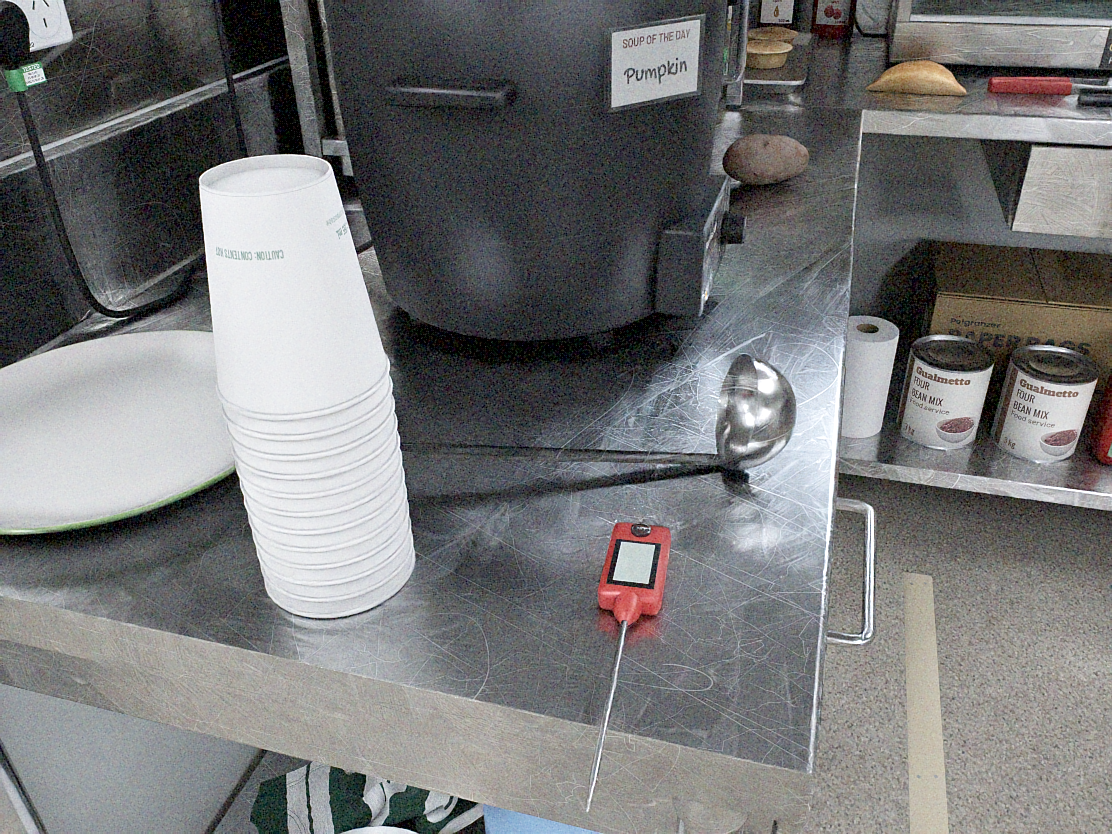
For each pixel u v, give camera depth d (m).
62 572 0.566
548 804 0.614
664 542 0.553
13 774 0.792
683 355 0.787
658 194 0.738
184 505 0.621
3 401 0.720
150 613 0.534
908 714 1.580
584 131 0.677
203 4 0.996
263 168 0.464
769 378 0.600
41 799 0.926
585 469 0.647
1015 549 1.937
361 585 0.524
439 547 0.579
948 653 1.696
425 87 0.640
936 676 1.649
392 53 0.669
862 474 1.854
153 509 0.583
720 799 0.462
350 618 0.527
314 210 0.427
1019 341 1.940
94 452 0.661
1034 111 1.443
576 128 0.674
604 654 0.500
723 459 0.648
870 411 1.874
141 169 0.906
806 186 1.158
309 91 1.100
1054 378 1.751
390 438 0.504
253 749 1.302
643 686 0.481
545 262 0.734
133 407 0.714
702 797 0.465
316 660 0.501
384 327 0.844
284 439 0.463
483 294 0.758
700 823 0.520
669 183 0.741
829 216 1.066
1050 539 1.962
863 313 2.389
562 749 0.476
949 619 1.769
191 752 1.161
